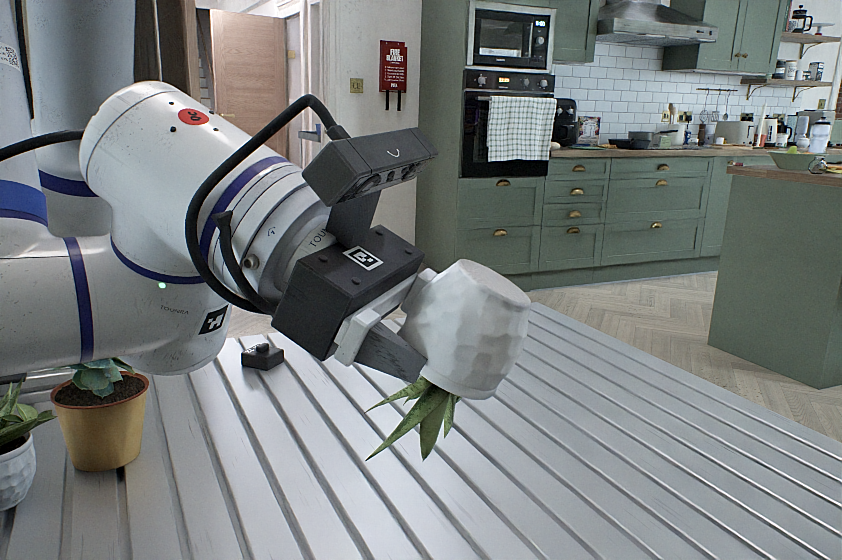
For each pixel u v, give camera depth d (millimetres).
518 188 4028
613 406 1007
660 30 4327
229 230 433
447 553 665
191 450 843
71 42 800
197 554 653
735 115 5454
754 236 3150
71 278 489
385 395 1026
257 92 7486
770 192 3059
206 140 454
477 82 3706
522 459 846
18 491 714
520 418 957
